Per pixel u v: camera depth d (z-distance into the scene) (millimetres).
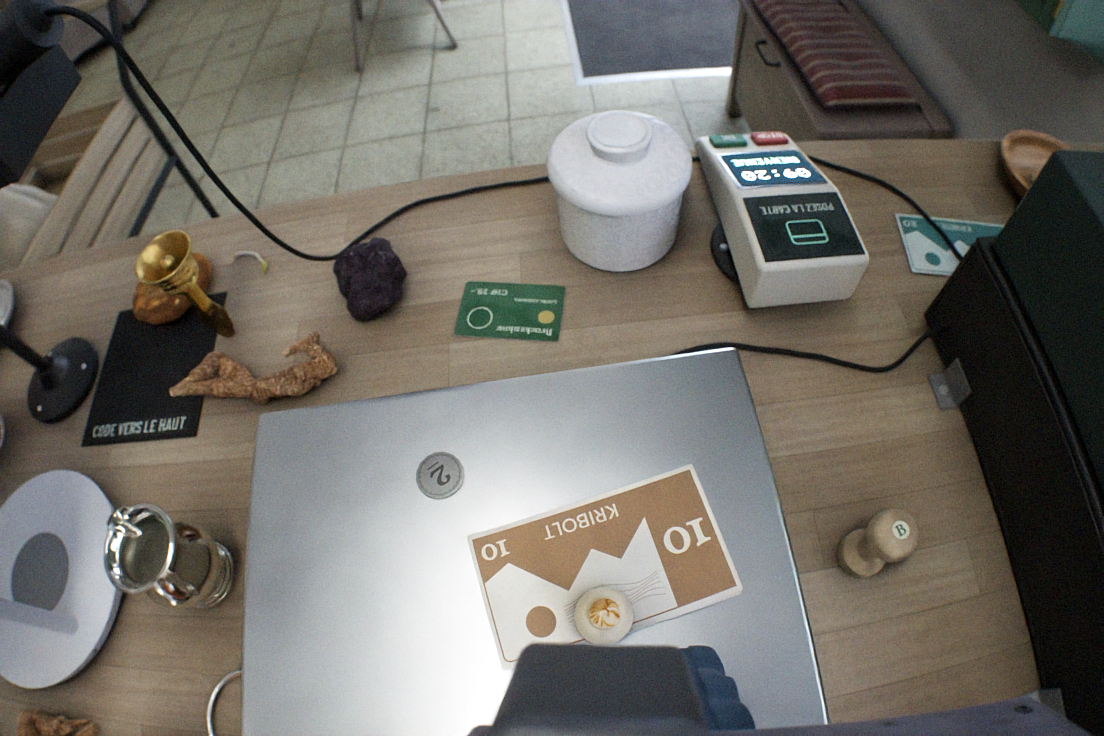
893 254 496
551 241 531
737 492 309
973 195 525
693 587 282
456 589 297
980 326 380
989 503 381
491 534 304
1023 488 341
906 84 1327
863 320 465
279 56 2442
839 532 386
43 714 340
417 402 351
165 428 469
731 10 2295
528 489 320
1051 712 93
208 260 564
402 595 297
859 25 1470
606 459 325
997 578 354
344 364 487
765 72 1554
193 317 527
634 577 288
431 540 310
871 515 389
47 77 264
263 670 280
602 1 2386
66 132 1081
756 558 291
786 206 414
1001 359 359
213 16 2801
